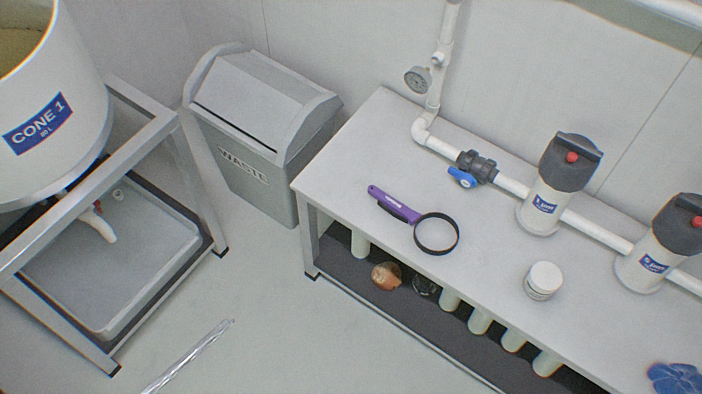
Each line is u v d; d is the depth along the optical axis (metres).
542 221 1.498
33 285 1.945
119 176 1.453
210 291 2.110
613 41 1.261
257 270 2.156
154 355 1.984
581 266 1.498
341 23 1.761
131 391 1.920
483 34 1.463
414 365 1.975
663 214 1.263
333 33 1.818
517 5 1.342
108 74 1.595
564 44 1.341
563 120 1.506
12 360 1.970
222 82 1.847
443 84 1.682
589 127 1.471
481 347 1.849
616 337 1.399
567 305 1.441
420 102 1.802
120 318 1.794
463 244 1.528
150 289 1.850
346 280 1.966
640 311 1.435
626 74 1.299
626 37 1.236
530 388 1.782
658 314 1.431
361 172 1.647
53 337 2.014
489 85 1.575
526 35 1.386
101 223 1.689
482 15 1.422
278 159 1.764
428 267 1.492
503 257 1.510
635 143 1.420
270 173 1.900
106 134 1.442
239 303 2.087
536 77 1.459
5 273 1.295
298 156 1.859
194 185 1.767
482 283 1.470
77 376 1.944
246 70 1.843
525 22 1.362
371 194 1.597
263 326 2.042
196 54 2.470
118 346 1.884
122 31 2.085
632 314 1.430
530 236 1.543
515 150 1.698
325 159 1.670
